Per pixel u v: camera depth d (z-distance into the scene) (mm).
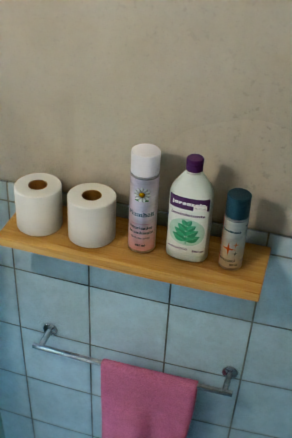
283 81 1208
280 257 1413
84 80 1324
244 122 1277
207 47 1214
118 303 1618
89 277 1598
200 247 1325
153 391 1630
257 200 1363
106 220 1346
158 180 1288
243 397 1679
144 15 1213
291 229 1377
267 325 1525
